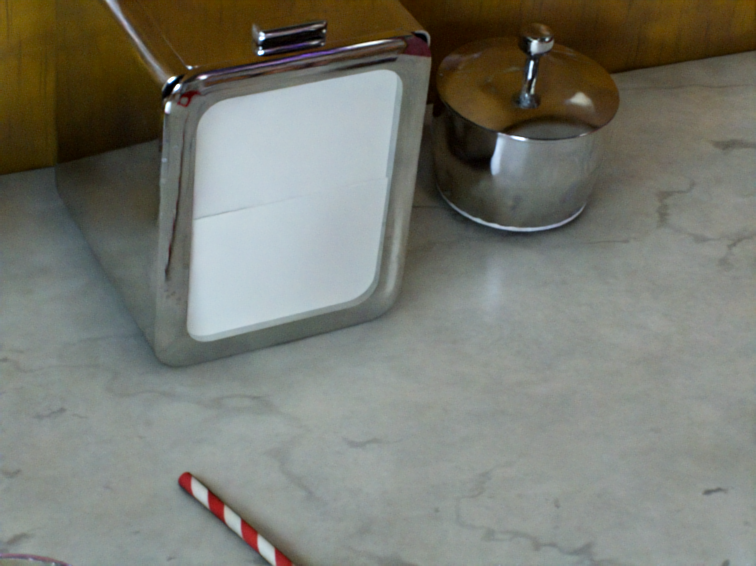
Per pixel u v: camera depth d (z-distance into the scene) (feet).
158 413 2.776
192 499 2.656
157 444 2.729
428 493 2.705
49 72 3.096
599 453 2.797
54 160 3.199
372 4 2.725
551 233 3.175
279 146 2.702
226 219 2.727
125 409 2.776
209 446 2.735
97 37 2.743
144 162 2.678
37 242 3.037
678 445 2.825
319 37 2.649
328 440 2.766
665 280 3.110
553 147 3.032
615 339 2.990
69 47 2.863
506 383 2.891
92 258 3.020
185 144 2.606
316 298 2.899
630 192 3.280
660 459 2.799
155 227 2.693
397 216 2.855
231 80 2.578
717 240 3.202
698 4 3.551
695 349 2.989
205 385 2.828
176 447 2.728
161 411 2.779
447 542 2.639
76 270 2.995
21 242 3.034
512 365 2.923
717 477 2.782
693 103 3.500
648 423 2.854
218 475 2.694
